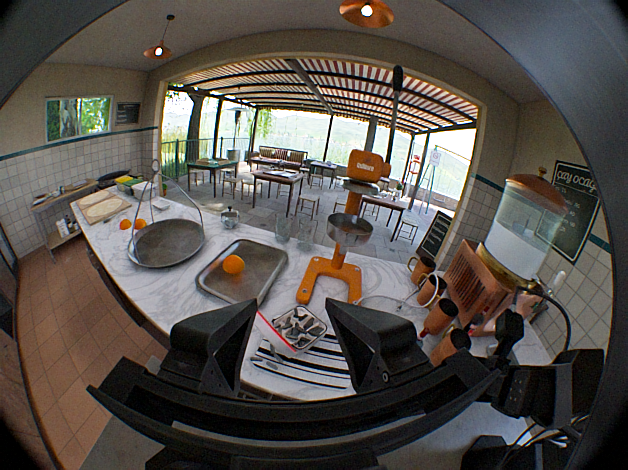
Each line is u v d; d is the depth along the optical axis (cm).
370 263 71.9
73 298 52.1
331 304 11.8
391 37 111.7
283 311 44.7
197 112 523.5
